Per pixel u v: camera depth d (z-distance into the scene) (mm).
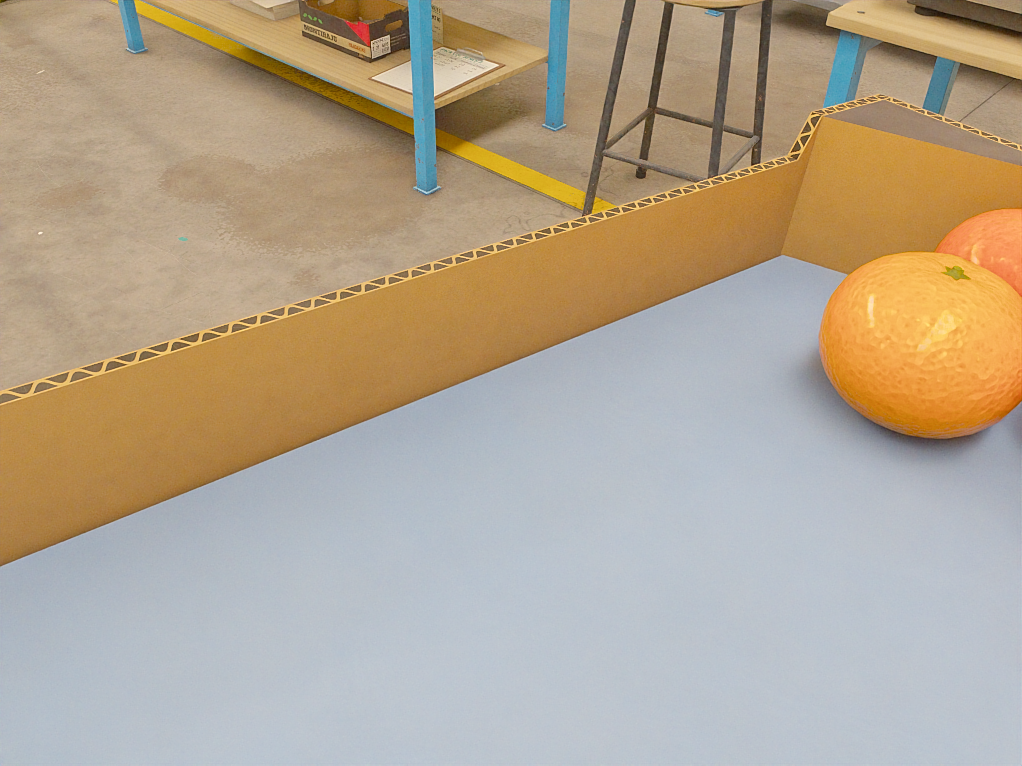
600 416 295
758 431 298
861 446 297
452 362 297
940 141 360
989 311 274
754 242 383
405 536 245
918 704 220
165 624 215
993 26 1631
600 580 240
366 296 259
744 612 237
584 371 314
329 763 192
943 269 288
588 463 276
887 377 278
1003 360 272
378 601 227
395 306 268
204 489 250
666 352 328
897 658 230
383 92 2639
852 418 309
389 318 269
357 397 277
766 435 296
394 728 200
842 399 317
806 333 349
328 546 239
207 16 3051
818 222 389
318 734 197
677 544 253
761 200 370
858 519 269
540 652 220
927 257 293
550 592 235
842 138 370
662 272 350
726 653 226
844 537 263
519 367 311
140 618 215
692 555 251
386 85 2671
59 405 214
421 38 2397
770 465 285
